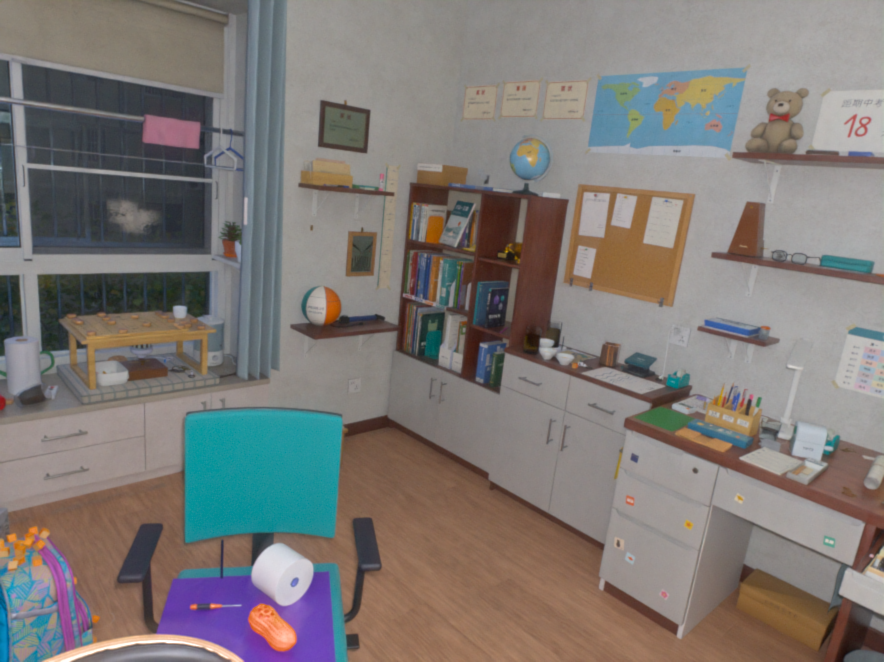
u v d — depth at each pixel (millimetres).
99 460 2721
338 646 1459
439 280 3411
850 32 2178
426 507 2964
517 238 3345
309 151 3049
